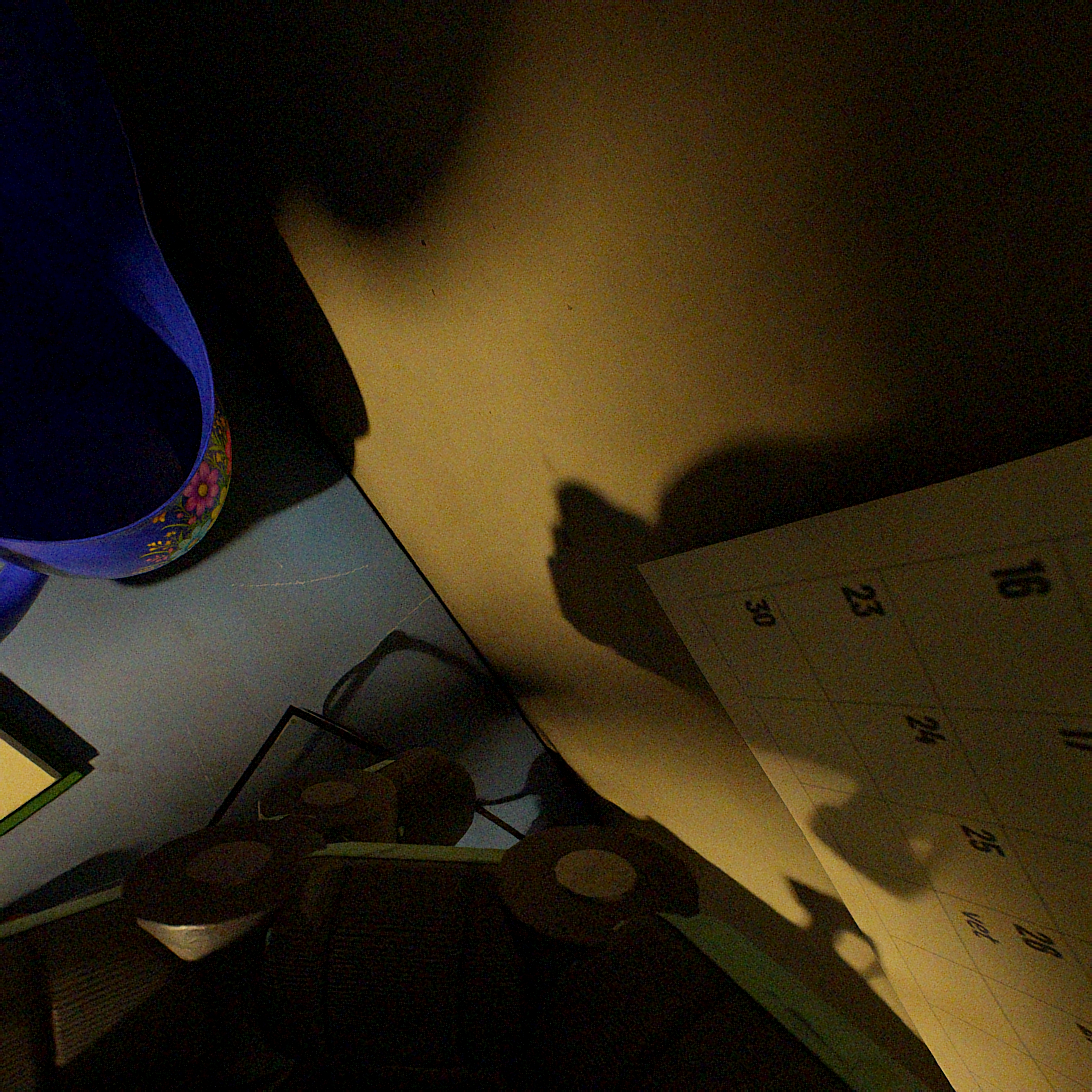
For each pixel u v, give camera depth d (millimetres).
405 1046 66
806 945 270
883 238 86
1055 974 149
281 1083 81
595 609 214
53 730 278
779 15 85
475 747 358
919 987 200
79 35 172
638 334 125
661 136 99
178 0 182
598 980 58
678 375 124
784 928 277
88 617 280
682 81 94
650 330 122
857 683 131
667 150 100
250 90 178
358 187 164
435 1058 66
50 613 274
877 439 102
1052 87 74
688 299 111
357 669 327
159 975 63
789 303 99
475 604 307
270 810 112
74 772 279
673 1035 52
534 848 76
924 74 78
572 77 106
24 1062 57
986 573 95
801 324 99
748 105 90
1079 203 75
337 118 155
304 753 321
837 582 117
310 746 321
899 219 84
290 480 307
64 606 276
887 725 133
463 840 360
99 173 181
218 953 65
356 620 325
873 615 116
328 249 194
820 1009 56
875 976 237
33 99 179
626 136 103
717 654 161
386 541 328
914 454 99
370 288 190
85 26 233
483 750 360
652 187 104
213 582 298
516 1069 70
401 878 70
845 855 182
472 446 205
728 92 91
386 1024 65
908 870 163
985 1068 203
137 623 287
